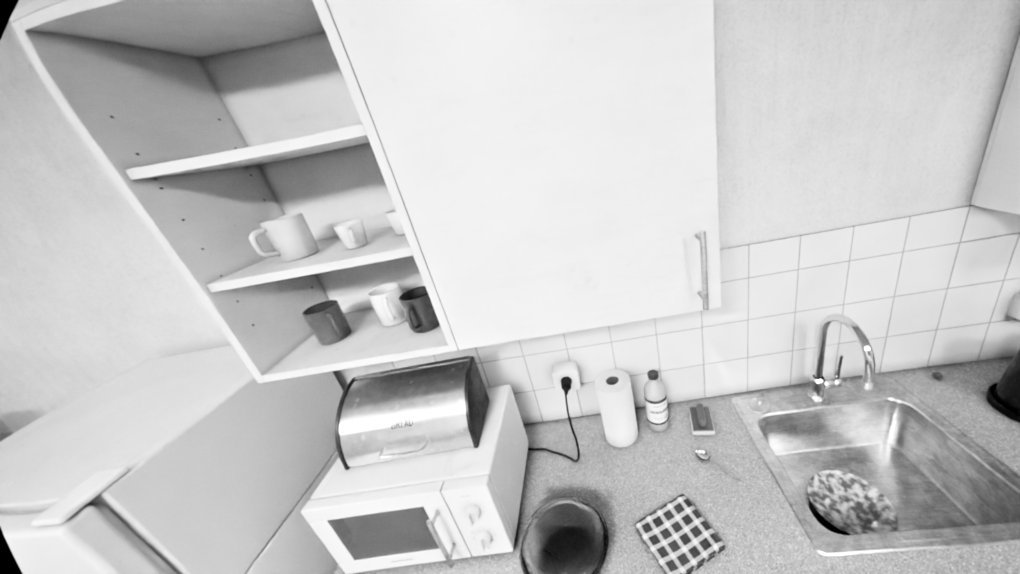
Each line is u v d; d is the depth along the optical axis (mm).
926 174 1001
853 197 1026
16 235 1077
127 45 738
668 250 741
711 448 1124
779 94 921
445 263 754
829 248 1081
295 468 1033
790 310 1167
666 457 1125
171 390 976
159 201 736
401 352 846
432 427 938
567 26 587
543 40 594
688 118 641
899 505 1047
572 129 649
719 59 890
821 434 1218
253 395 951
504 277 766
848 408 1180
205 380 990
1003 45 884
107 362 1256
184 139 801
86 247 1091
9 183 1018
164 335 1213
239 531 874
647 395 1169
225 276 830
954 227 1056
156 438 792
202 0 618
